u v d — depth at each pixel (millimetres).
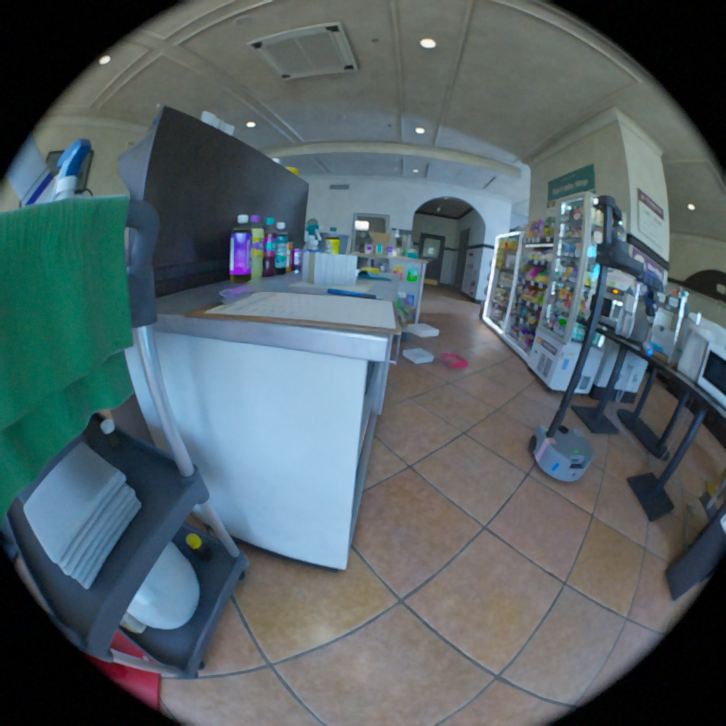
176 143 346
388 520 841
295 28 652
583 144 1423
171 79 804
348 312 374
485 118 2050
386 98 2048
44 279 62
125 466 329
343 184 5815
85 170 991
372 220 9781
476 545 723
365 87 1815
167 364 370
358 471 940
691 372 557
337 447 374
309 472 408
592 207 1292
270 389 351
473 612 473
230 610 420
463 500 933
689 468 686
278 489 445
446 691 212
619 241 586
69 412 109
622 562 425
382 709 170
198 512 593
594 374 1775
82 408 128
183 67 702
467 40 688
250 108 2080
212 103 1673
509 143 2515
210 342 336
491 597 513
